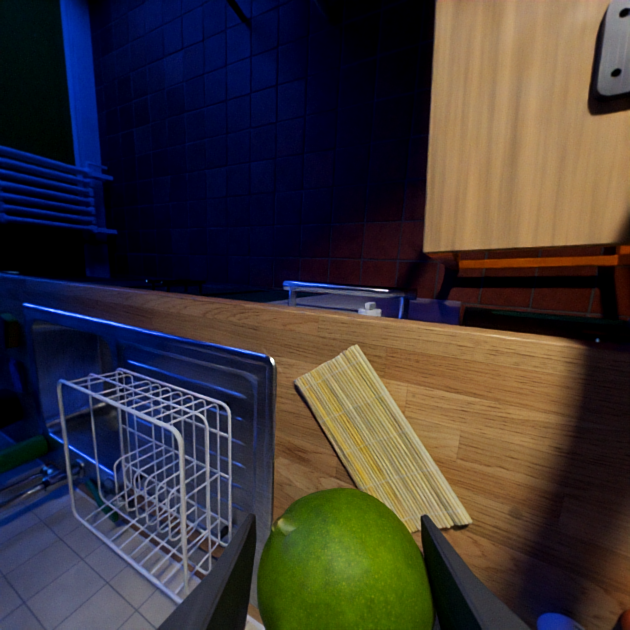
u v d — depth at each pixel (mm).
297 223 1400
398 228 1186
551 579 312
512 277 1031
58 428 913
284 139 1368
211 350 502
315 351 409
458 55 273
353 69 1181
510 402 307
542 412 295
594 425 277
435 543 100
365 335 371
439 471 343
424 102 1081
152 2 1627
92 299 668
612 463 274
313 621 91
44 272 1871
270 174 1430
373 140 1184
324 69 1235
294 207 1395
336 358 382
